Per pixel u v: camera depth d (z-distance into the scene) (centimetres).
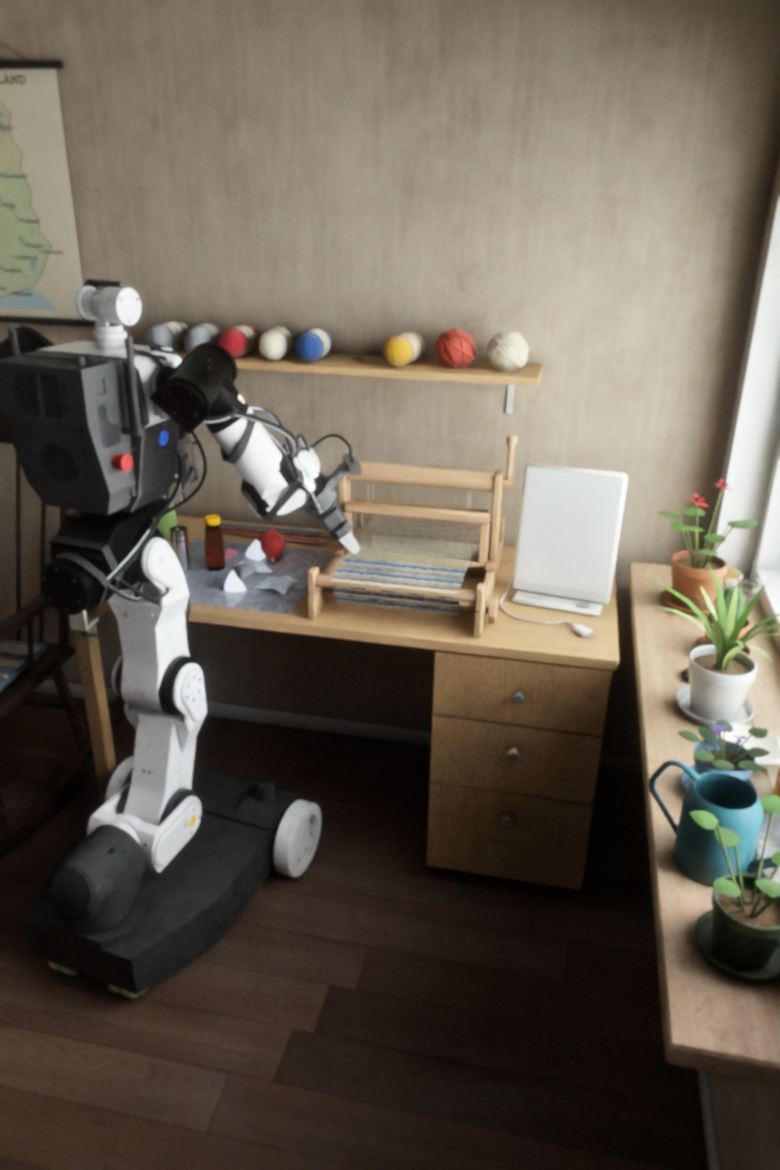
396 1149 169.1
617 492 210.5
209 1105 176.6
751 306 217.0
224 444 167.8
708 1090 175.0
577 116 209.0
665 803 146.4
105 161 236.6
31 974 205.1
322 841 248.2
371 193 225.7
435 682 208.3
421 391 244.0
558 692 202.4
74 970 198.0
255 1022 194.2
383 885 233.0
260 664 293.2
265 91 221.2
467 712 209.8
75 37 225.4
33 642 256.2
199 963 208.7
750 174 206.4
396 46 211.0
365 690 288.5
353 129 220.5
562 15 201.4
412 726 290.4
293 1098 178.2
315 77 217.5
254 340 238.6
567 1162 167.3
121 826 201.7
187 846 220.9
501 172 217.4
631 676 266.1
